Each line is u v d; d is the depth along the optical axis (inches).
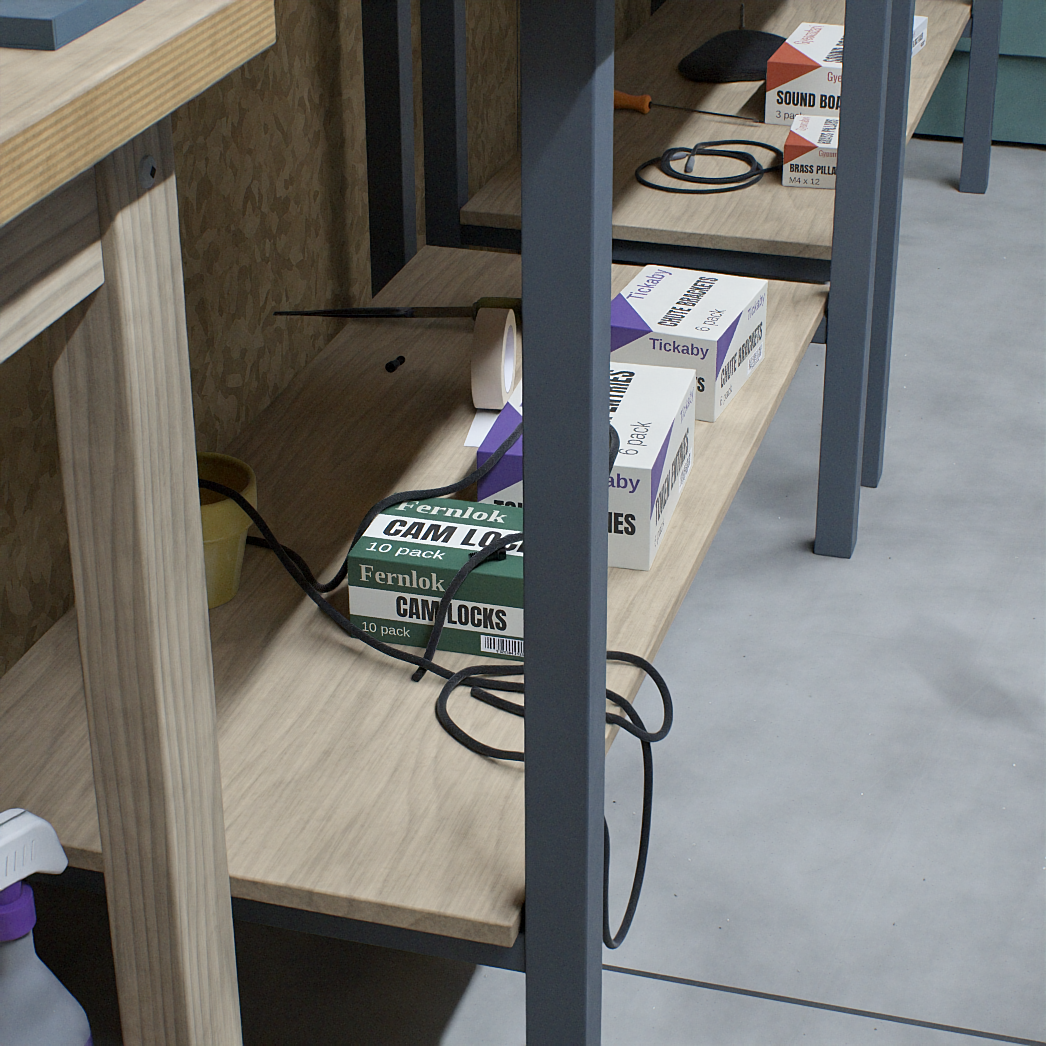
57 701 64.26
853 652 88.96
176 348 44.92
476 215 101.35
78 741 62.38
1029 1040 68.24
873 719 84.56
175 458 45.55
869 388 99.91
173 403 45.12
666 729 64.44
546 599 51.06
